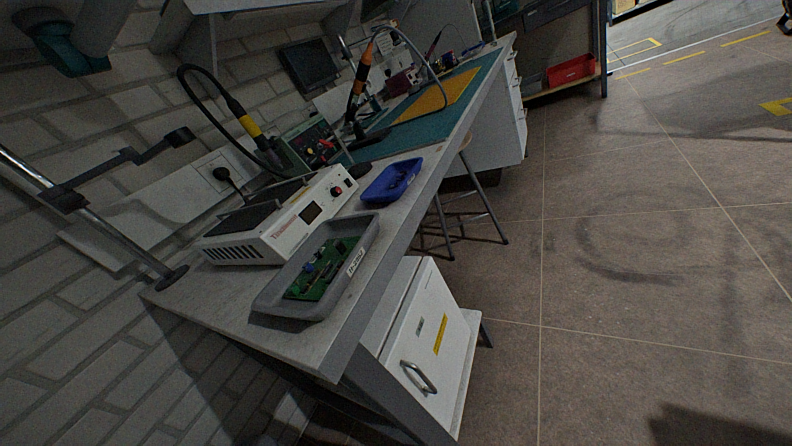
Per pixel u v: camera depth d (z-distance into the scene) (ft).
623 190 4.029
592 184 4.426
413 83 4.475
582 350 2.629
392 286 1.951
